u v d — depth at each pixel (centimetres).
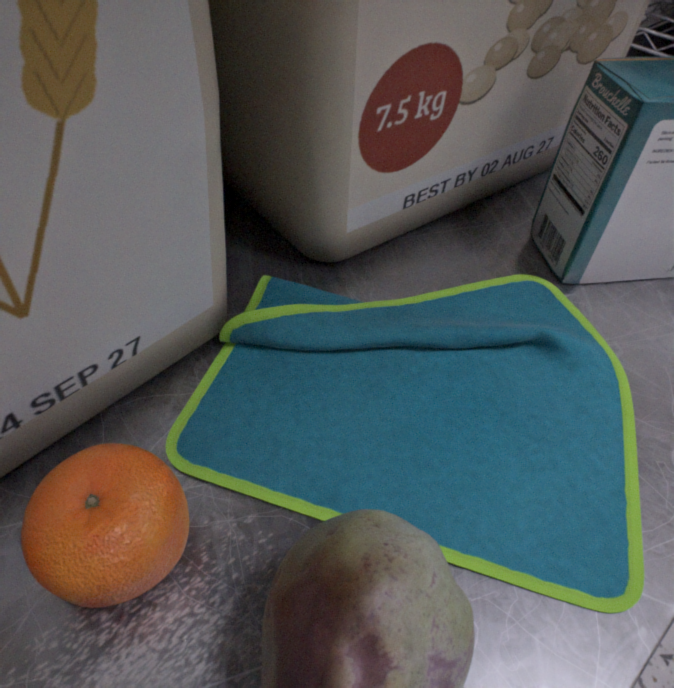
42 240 20.7
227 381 30.9
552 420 30.0
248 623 22.6
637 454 28.9
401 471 27.5
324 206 33.6
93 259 23.0
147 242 24.6
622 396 31.3
